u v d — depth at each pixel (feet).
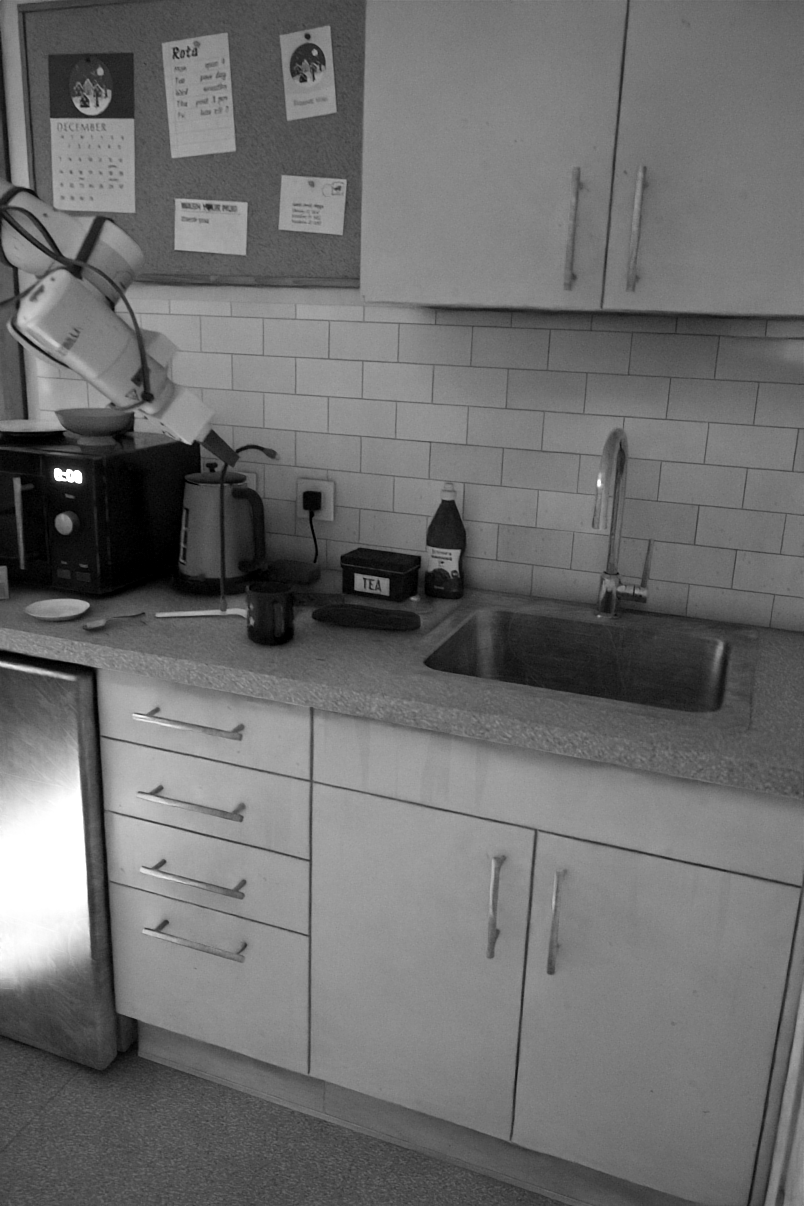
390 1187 5.557
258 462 6.923
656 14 4.459
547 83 4.697
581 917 4.768
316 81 6.061
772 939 4.441
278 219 6.383
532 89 4.728
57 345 4.311
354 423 6.583
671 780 4.425
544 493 6.231
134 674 5.396
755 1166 4.823
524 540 6.358
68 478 5.852
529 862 4.795
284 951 5.507
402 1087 5.445
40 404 7.481
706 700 5.761
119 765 5.604
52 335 4.268
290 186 6.291
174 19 6.297
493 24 4.718
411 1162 5.724
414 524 6.610
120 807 5.682
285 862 5.344
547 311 5.963
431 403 6.352
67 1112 5.995
